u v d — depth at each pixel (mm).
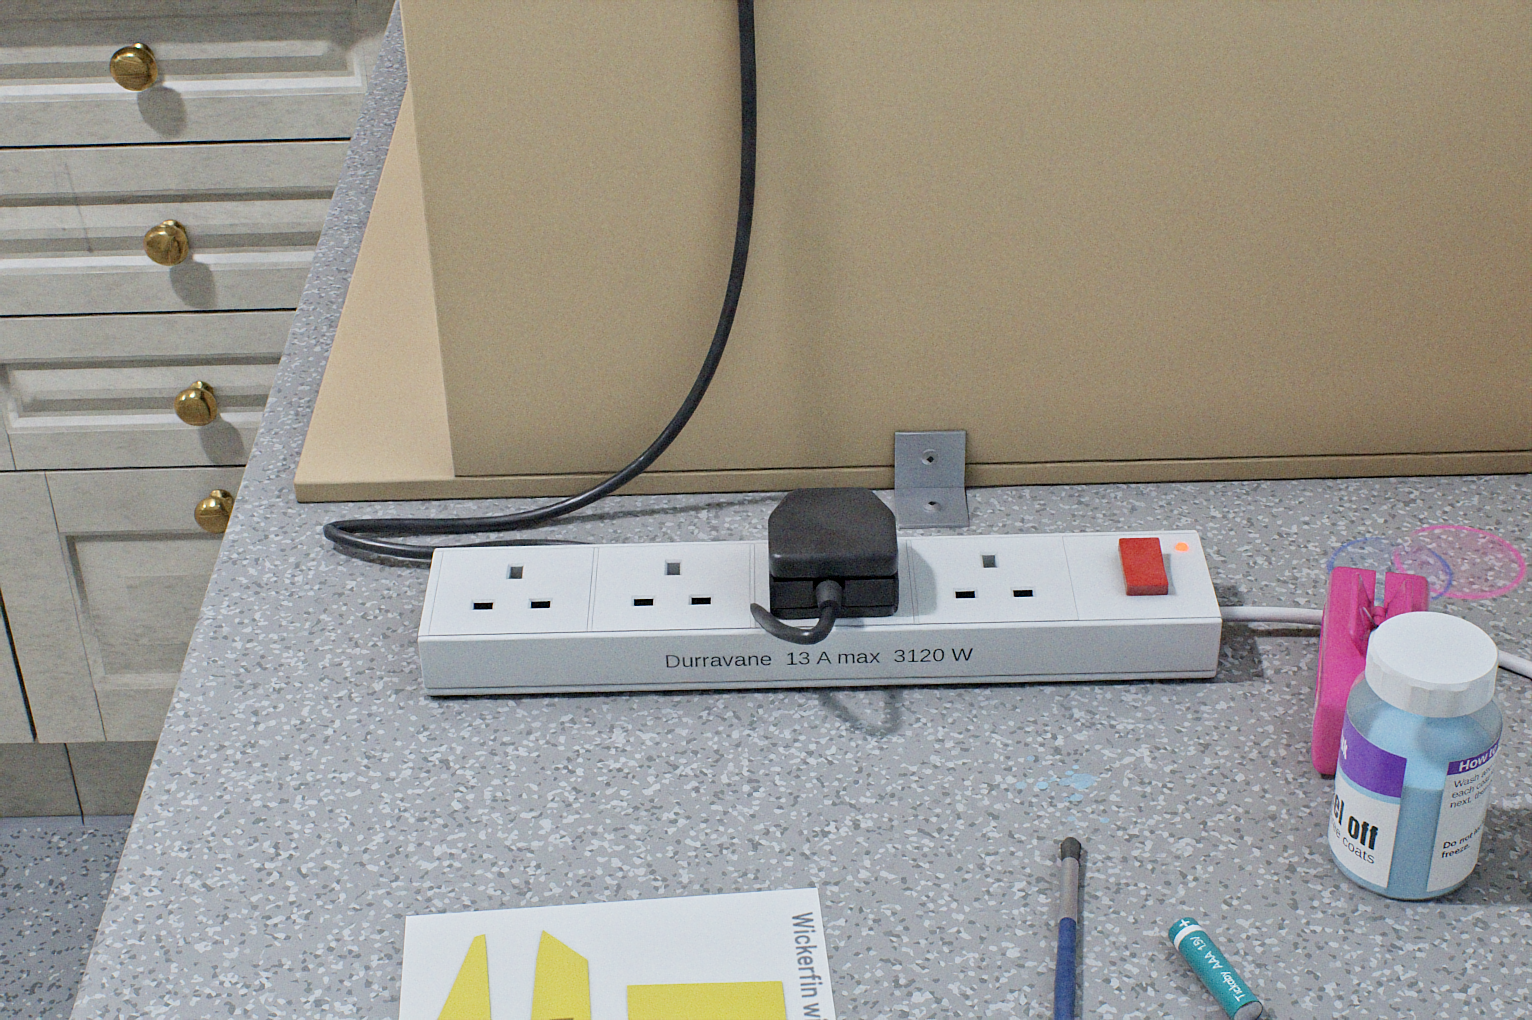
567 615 920
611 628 912
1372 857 813
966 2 916
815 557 898
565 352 1002
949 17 919
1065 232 971
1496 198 963
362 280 1189
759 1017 781
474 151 950
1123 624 906
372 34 1748
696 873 841
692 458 1031
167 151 1800
